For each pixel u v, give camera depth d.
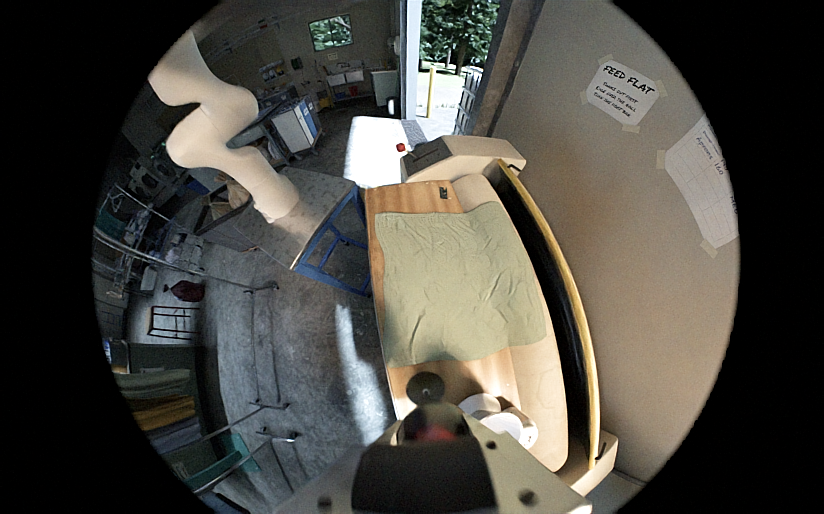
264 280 1.193
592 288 0.323
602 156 0.215
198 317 0.919
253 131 1.132
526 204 0.360
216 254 1.252
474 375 0.271
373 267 0.353
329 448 0.683
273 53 1.209
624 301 0.219
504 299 0.321
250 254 1.286
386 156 1.909
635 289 0.190
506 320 0.308
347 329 1.102
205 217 0.743
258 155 0.258
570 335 0.285
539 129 0.373
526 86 0.325
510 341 0.292
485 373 0.272
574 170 0.313
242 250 1.128
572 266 0.395
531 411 0.216
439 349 0.291
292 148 1.629
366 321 1.136
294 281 1.216
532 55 0.225
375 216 0.404
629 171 0.161
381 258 0.362
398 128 2.284
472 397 0.223
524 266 0.327
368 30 1.509
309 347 1.018
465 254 0.374
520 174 0.544
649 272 0.153
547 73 0.228
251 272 1.211
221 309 1.017
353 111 2.709
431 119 2.519
